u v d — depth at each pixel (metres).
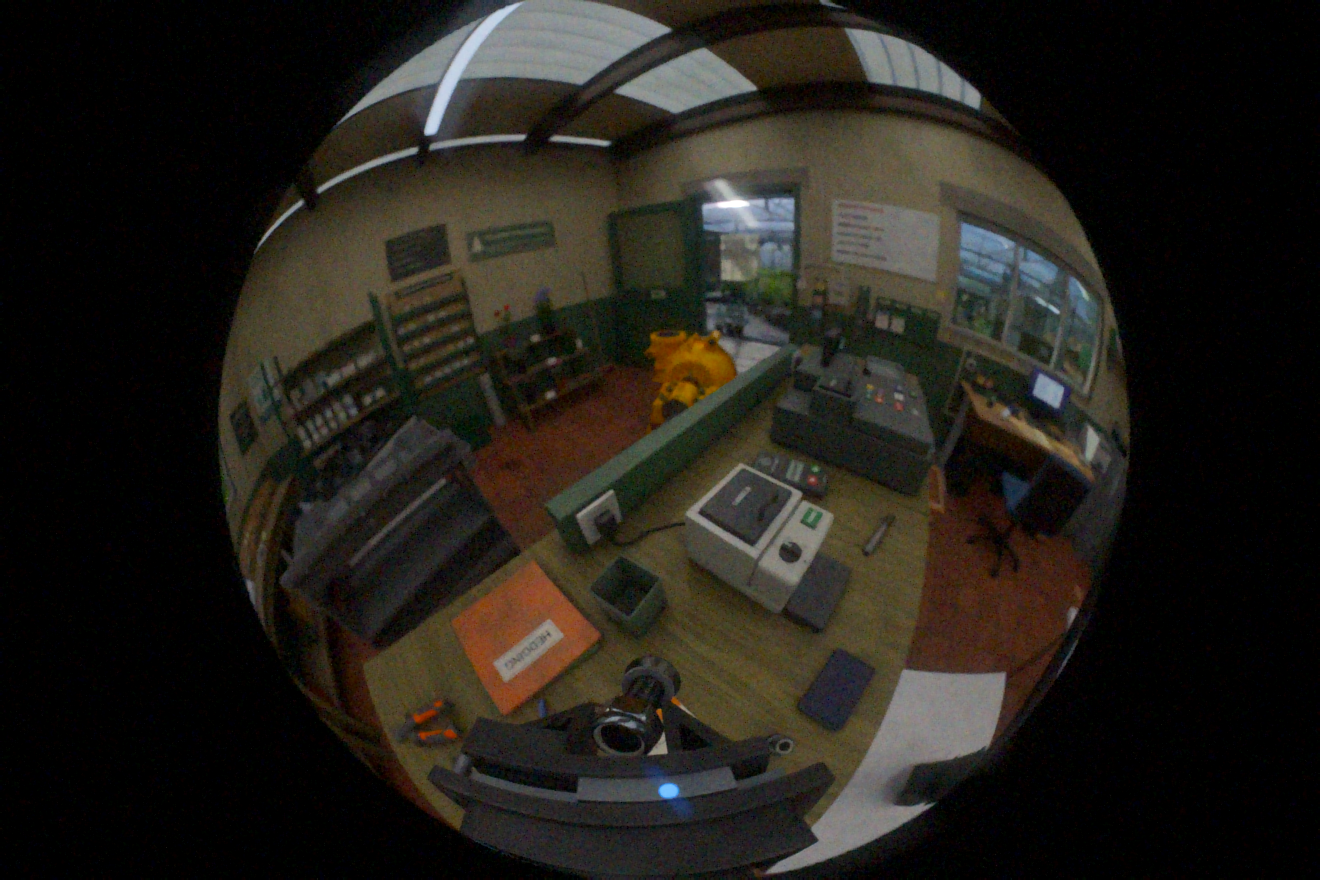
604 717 0.063
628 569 0.394
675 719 0.075
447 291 1.909
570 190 2.377
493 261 2.155
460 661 0.276
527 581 0.412
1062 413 0.728
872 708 0.201
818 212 1.719
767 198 4.962
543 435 2.531
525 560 0.466
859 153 1.189
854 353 2.148
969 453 1.347
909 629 0.283
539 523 1.657
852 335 2.051
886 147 1.012
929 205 1.082
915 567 0.373
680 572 0.449
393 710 0.144
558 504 0.448
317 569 0.240
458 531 0.739
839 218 1.628
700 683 0.288
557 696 0.263
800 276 2.141
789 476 0.584
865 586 0.373
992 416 1.068
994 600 0.739
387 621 0.409
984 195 0.679
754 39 0.513
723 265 9.506
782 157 1.592
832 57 0.490
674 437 0.597
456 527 0.752
